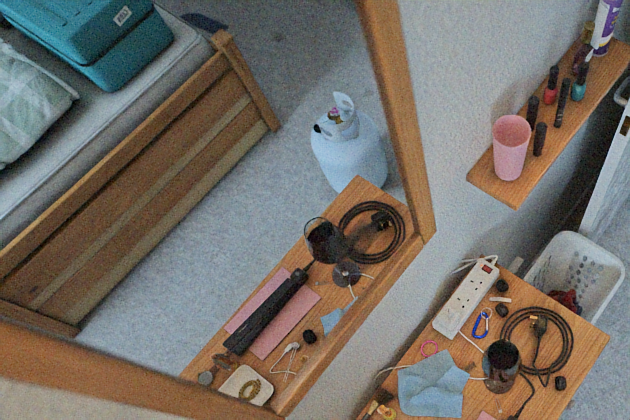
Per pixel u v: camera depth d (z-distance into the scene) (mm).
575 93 962
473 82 753
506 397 1163
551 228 2071
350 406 1144
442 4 581
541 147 918
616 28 1231
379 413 1151
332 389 985
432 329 1208
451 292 1324
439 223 966
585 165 1914
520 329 1209
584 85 952
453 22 620
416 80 622
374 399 1139
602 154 2100
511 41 784
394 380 1173
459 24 634
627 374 2047
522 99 964
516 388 1169
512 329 1203
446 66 663
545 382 1174
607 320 2111
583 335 1206
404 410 1138
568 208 2148
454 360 1187
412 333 1234
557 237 1636
